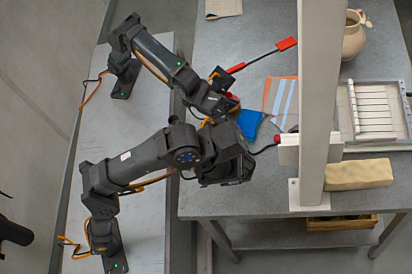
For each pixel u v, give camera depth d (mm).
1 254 1609
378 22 1379
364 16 1397
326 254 1955
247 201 1153
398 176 1131
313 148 791
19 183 1776
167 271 1137
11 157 1720
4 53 1651
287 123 1238
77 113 2358
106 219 891
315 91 610
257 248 1714
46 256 1969
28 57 1843
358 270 1903
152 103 1348
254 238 1732
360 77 1286
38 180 1938
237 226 1763
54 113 2102
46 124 2022
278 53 1364
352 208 1109
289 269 1946
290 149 925
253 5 1478
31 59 1870
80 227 1189
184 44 2628
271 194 1154
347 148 1164
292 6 1454
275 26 1419
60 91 2163
